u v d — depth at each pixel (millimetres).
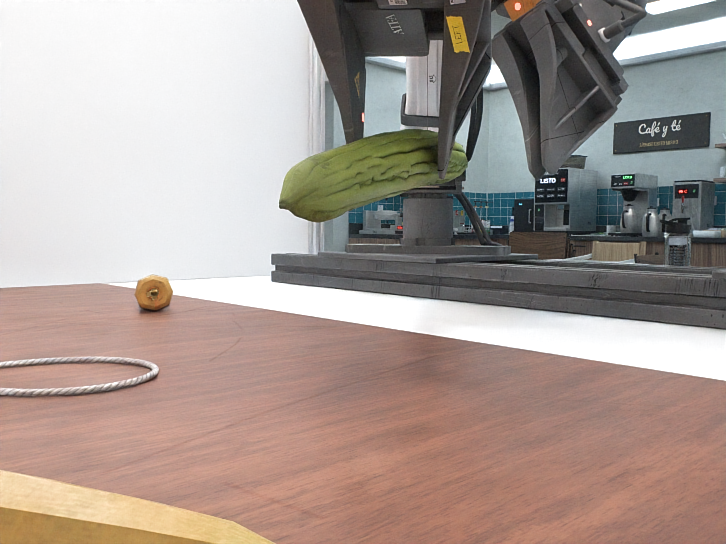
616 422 261
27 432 242
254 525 168
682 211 5787
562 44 520
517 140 7517
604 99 531
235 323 523
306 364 368
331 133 6291
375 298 749
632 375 347
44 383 318
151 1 940
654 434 246
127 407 277
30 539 124
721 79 5939
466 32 346
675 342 469
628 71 6555
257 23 1059
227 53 1026
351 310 637
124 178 927
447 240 829
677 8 5401
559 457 220
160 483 195
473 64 386
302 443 232
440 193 842
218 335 464
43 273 861
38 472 203
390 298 750
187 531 128
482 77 407
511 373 349
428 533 164
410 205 833
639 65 6473
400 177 376
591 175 6684
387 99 6704
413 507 180
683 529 168
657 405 287
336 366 363
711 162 6025
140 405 280
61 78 864
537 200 6674
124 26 916
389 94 6719
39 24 843
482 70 407
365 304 688
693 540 162
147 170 949
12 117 827
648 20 5785
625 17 566
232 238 1049
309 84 1132
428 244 822
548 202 6584
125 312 585
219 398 293
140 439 235
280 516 173
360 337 461
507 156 7623
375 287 809
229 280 988
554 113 522
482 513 176
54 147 863
